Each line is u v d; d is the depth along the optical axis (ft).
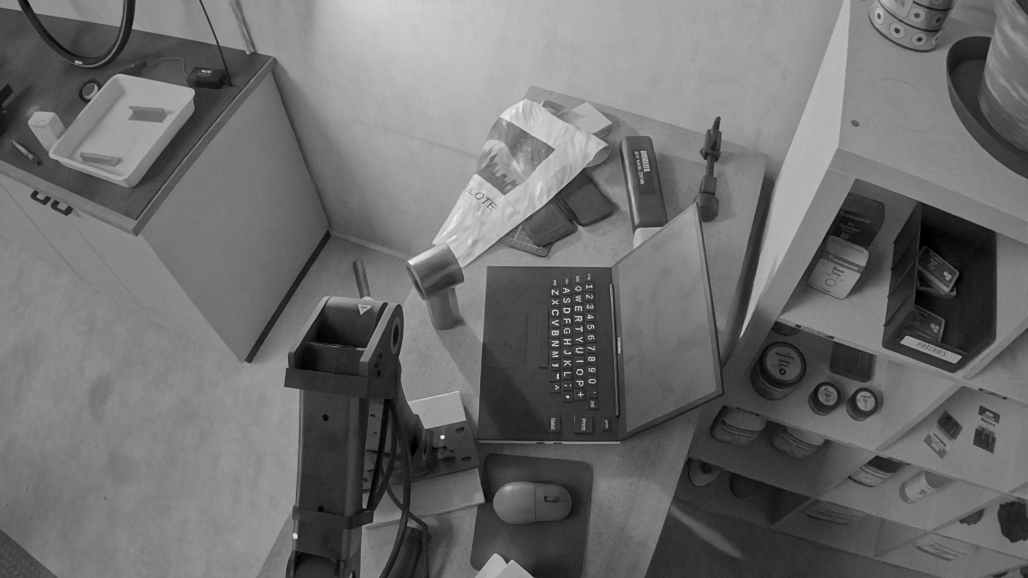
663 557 6.074
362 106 6.043
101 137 5.464
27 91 5.985
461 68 5.170
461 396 3.526
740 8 3.780
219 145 5.679
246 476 6.602
